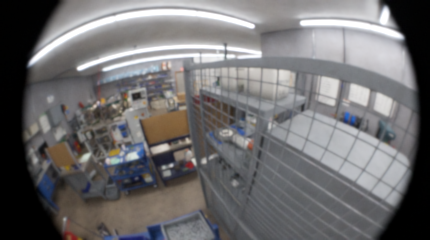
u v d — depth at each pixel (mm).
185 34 2467
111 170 2033
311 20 1079
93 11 394
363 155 188
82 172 902
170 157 1882
